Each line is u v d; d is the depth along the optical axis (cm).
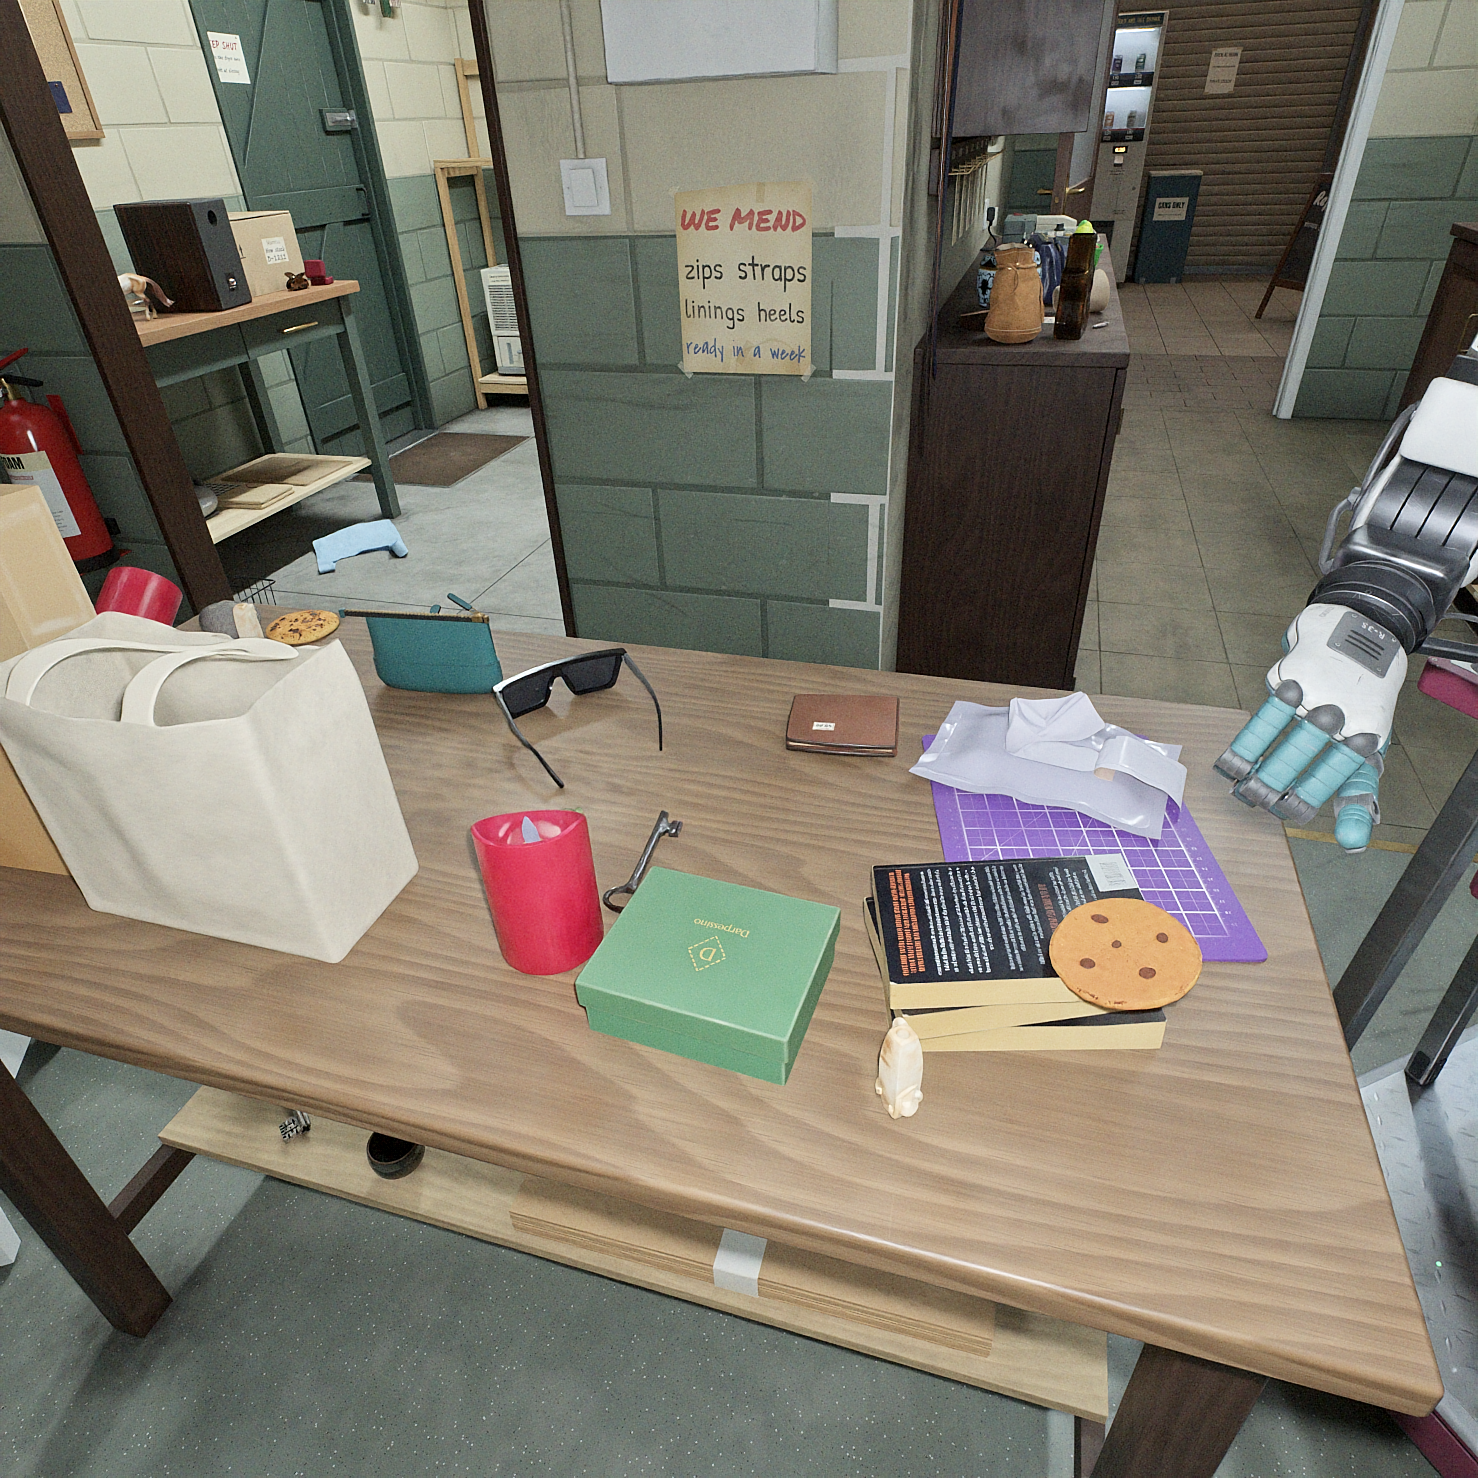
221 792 63.5
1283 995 66.0
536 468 428.9
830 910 67.7
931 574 210.2
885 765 91.2
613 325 175.7
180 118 329.9
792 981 62.3
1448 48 366.7
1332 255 410.4
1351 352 428.4
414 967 71.5
